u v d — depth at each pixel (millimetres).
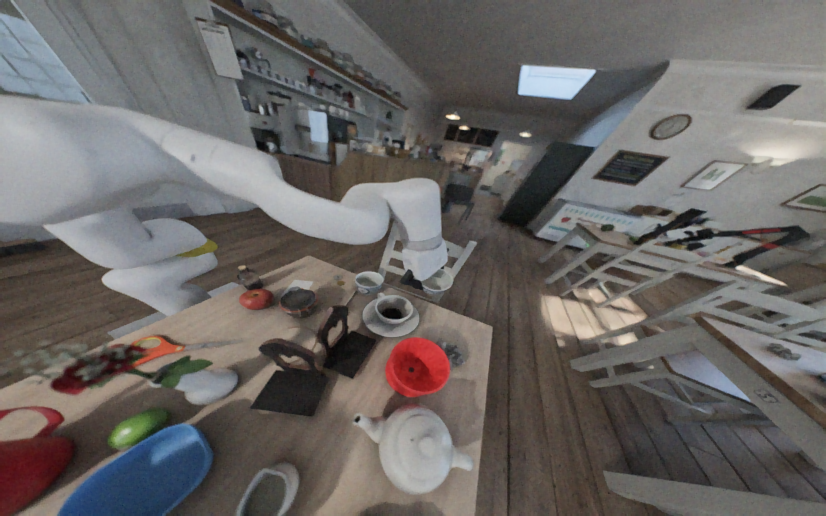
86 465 227
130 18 1223
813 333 1695
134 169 174
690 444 918
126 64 1322
